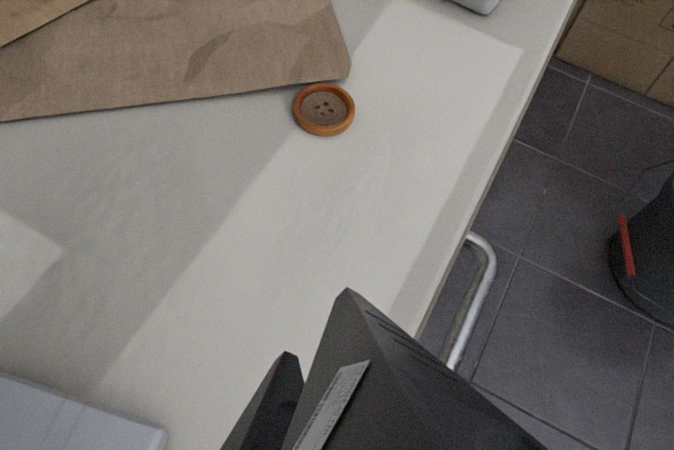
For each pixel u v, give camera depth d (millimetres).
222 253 164
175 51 202
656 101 1402
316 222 172
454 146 193
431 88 206
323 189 179
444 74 210
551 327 1057
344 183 181
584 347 1042
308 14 218
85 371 143
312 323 155
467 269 1107
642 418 981
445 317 1050
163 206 170
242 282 160
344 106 195
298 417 60
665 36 1291
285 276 162
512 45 222
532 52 221
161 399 141
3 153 176
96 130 183
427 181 184
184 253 163
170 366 146
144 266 160
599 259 1145
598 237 1173
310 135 190
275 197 176
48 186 171
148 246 163
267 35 210
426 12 228
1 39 196
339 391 54
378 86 204
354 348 60
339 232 171
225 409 141
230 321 153
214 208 172
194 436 137
